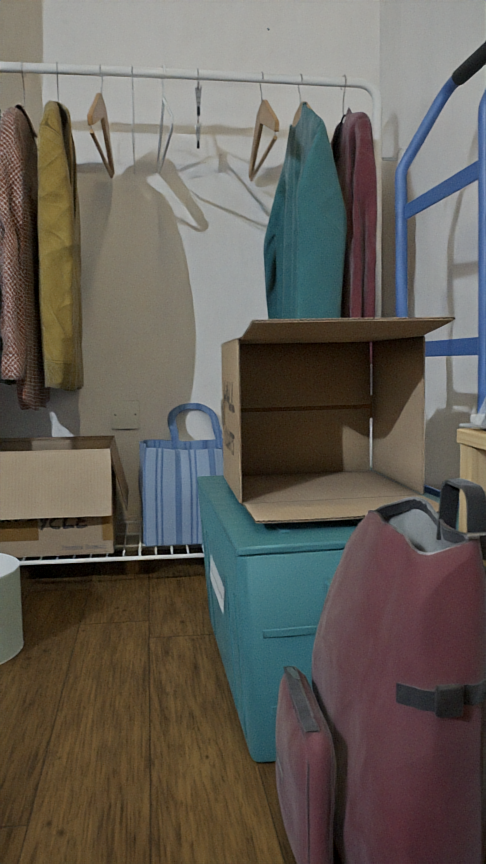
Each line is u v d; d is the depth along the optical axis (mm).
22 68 1690
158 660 1313
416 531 861
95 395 2060
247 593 920
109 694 1177
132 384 2072
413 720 631
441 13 1645
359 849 681
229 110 2041
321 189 1600
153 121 2013
